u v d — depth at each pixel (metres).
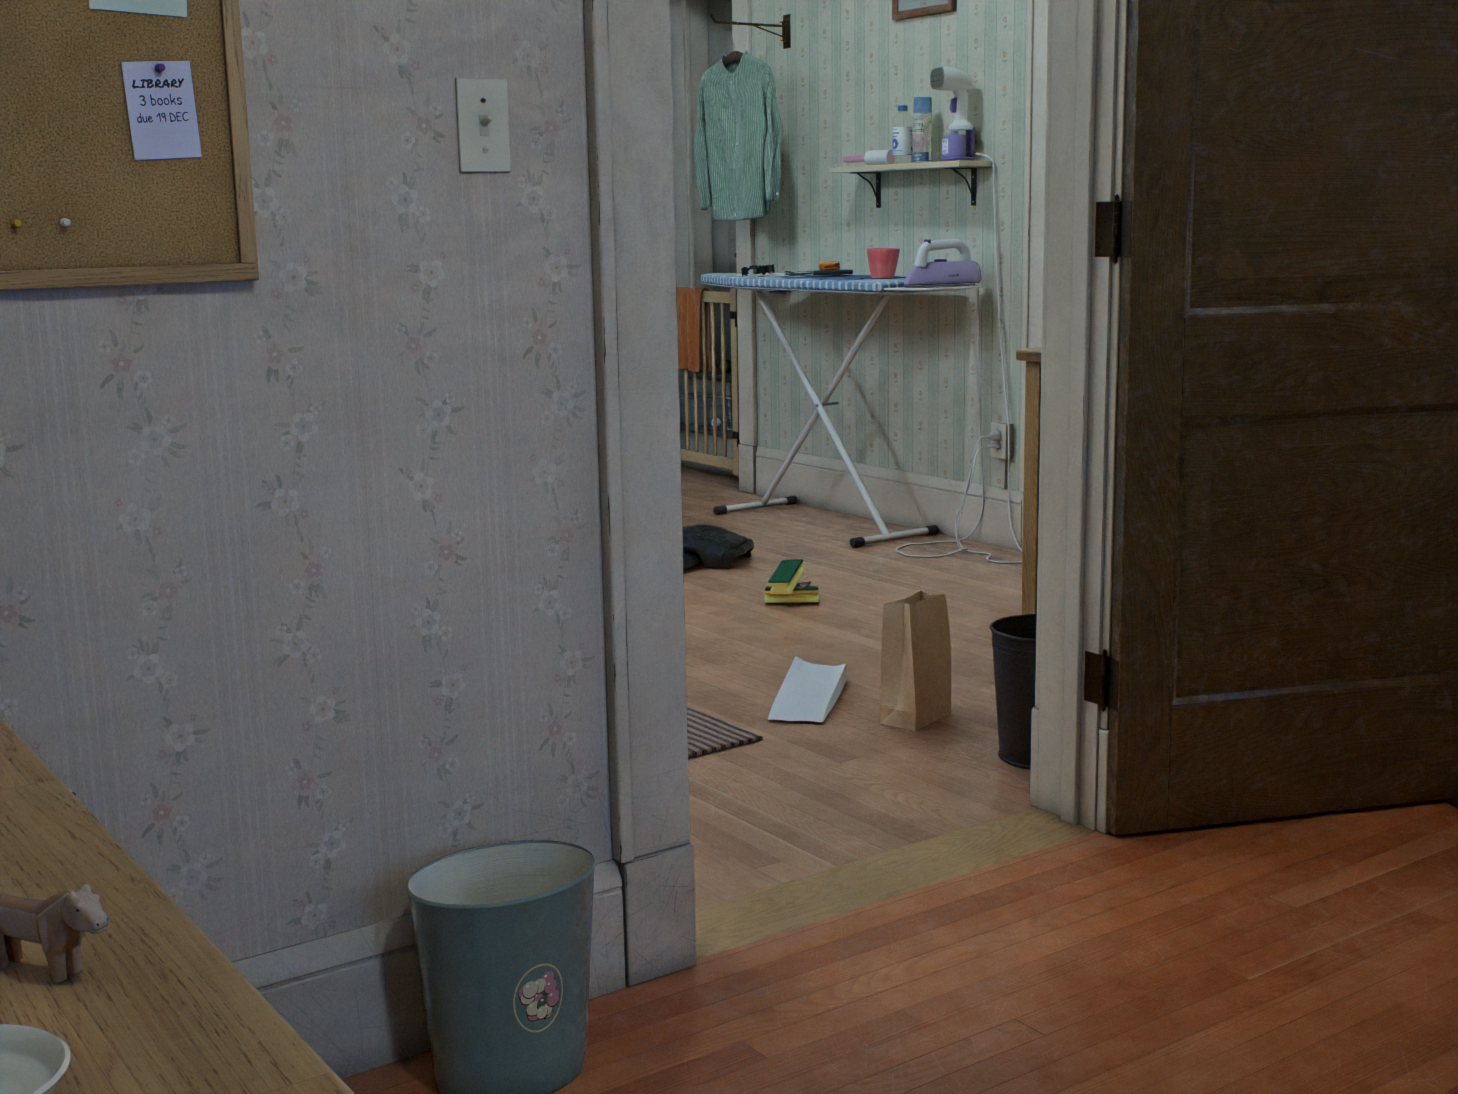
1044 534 2.958
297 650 2.045
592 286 2.205
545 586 2.233
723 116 6.050
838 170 5.705
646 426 2.265
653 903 2.386
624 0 2.148
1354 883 2.703
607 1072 2.149
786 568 4.709
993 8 5.216
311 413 2.010
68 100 1.789
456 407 2.118
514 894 2.205
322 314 1.999
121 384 1.877
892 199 5.720
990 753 3.384
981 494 5.512
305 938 2.109
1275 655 2.907
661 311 2.251
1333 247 2.787
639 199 2.205
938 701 3.607
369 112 1.995
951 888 2.713
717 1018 2.288
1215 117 2.698
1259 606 2.881
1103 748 2.910
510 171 2.112
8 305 1.797
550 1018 2.071
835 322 6.062
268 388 1.975
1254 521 2.848
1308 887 2.690
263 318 1.959
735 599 4.782
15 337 1.806
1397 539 2.922
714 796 3.163
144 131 1.836
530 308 2.157
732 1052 2.195
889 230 5.754
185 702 1.974
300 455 2.010
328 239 1.990
